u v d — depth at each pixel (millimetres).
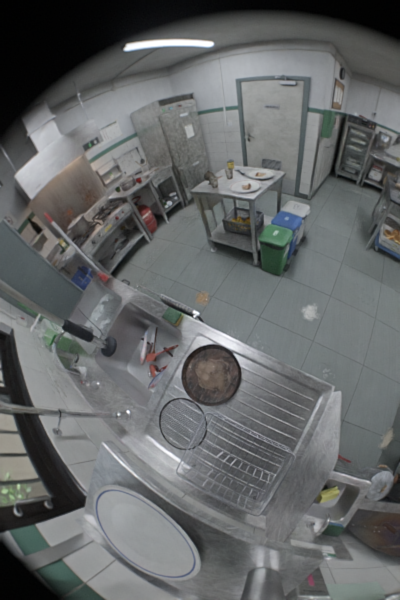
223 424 691
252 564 155
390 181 1502
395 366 1606
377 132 1718
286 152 1851
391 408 1470
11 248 357
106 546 122
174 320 833
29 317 702
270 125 1477
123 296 939
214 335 837
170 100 808
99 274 932
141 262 2164
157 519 181
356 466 1312
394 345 1679
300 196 2525
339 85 749
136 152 1457
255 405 738
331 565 289
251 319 1811
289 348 1707
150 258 2175
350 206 2499
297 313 1821
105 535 136
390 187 1419
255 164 2226
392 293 1891
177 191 2194
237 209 1915
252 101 1127
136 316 1045
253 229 1555
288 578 136
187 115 1192
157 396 747
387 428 1409
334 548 389
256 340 1740
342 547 395
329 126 1226
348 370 1619
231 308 1858
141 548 147
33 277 657
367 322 1772
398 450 1317
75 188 1044
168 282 2008
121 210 1549
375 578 173
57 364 530
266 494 606
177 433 696
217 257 2099
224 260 2077
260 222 1983
